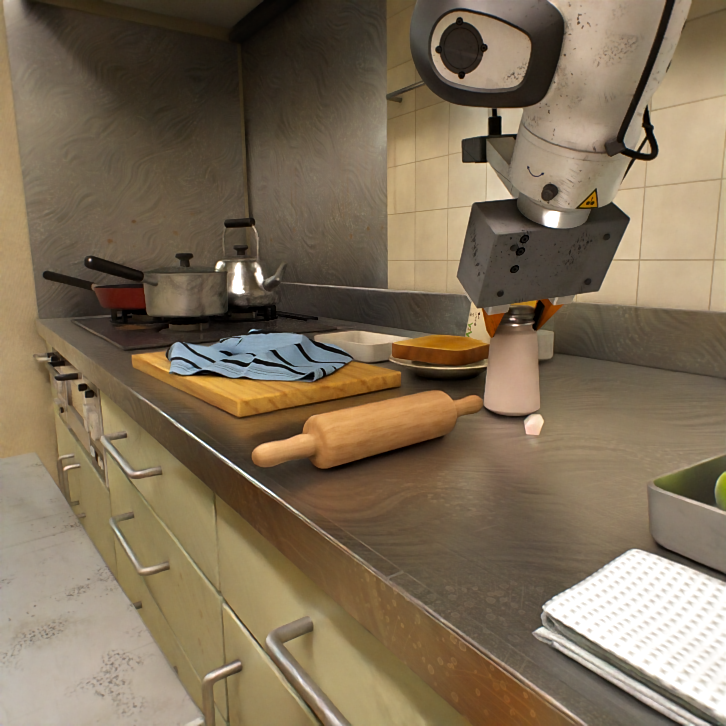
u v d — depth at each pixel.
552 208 0.458
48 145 1.542
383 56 1.238
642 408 0.604
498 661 0.229
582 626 0.227
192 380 0.677
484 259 0.487
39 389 1.616
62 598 0.327
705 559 0.295
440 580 0.290
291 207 1.648
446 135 1.111
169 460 0.671
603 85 0.379
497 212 0.483
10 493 0.475
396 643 0.288
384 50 1.233
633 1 0.347
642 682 0.212
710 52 0.720
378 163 1.295
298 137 1.571
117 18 1.585
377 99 1.272
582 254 0.504
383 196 1.293
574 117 0.401
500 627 0.253
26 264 1.556
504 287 0.506
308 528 0.354
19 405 1.594
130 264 1.702
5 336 1.552
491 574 0.294
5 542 0.393
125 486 0.904
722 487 0.329
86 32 1.555
